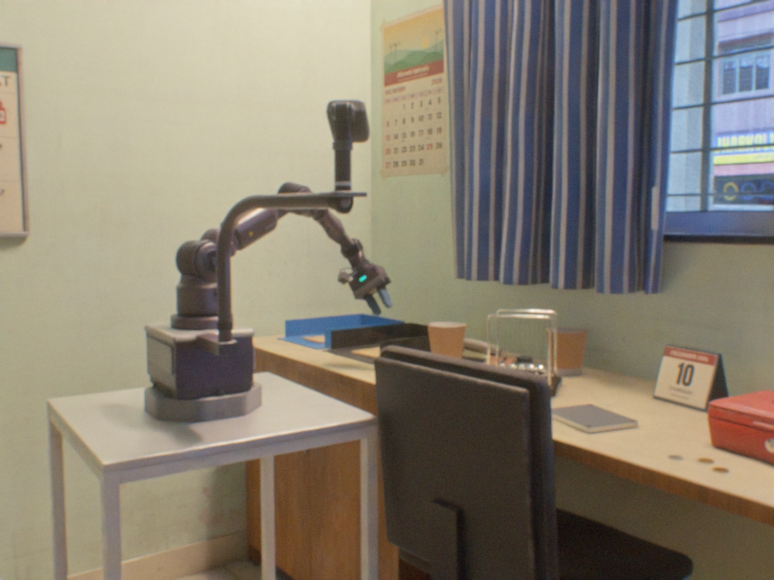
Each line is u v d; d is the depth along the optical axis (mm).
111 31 2250
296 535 2263
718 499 1131
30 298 2169
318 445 1488
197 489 2501
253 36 2513
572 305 2076
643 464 1242
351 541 2015
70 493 2267
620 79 1738
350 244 2015
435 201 2526
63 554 1731
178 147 2390
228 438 1408
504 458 1311
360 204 2800
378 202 2789
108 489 1274
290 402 1678
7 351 2143
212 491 2532
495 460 1328
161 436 1421
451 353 2031
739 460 1261
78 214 2230
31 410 2190
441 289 2523
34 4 2126
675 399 1632
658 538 1854
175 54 2366
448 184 2468
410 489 1524
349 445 2000
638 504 1896
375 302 2023
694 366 1613
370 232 2834
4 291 2129
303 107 2638
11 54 2088
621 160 1755
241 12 2483
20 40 2111
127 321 2333
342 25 2707
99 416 1565
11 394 2156
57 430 1706
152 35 2321
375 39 2754
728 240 1682
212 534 2542
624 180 1758
